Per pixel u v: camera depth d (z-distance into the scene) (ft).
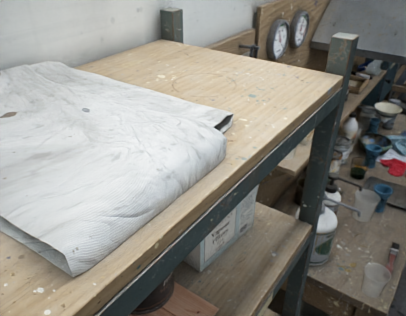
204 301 2.113
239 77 2.071
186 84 1.984
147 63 2.266
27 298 0.865
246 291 2.182
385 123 8.203
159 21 2.724
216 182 1.244
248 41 3.721
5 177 1.125
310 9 4.743
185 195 1.185
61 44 2.138
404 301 8.005
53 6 2.028
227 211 1.340
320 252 4.869
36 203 1.037
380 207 5.860
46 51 2.076
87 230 0.916
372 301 4.547
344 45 2.021
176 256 1.130
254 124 1.598
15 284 0.898
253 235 2.564
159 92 1.759
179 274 2.283
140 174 1.067
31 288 0.889
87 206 0.965
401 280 8.468
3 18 1.836
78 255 0.895
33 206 1.031
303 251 2.645
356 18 4.953
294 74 2.109
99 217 0.947
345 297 4.666
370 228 5.616
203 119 1.499
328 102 1.977
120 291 0.959
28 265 0.947
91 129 1.315
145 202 1.034
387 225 5.672
